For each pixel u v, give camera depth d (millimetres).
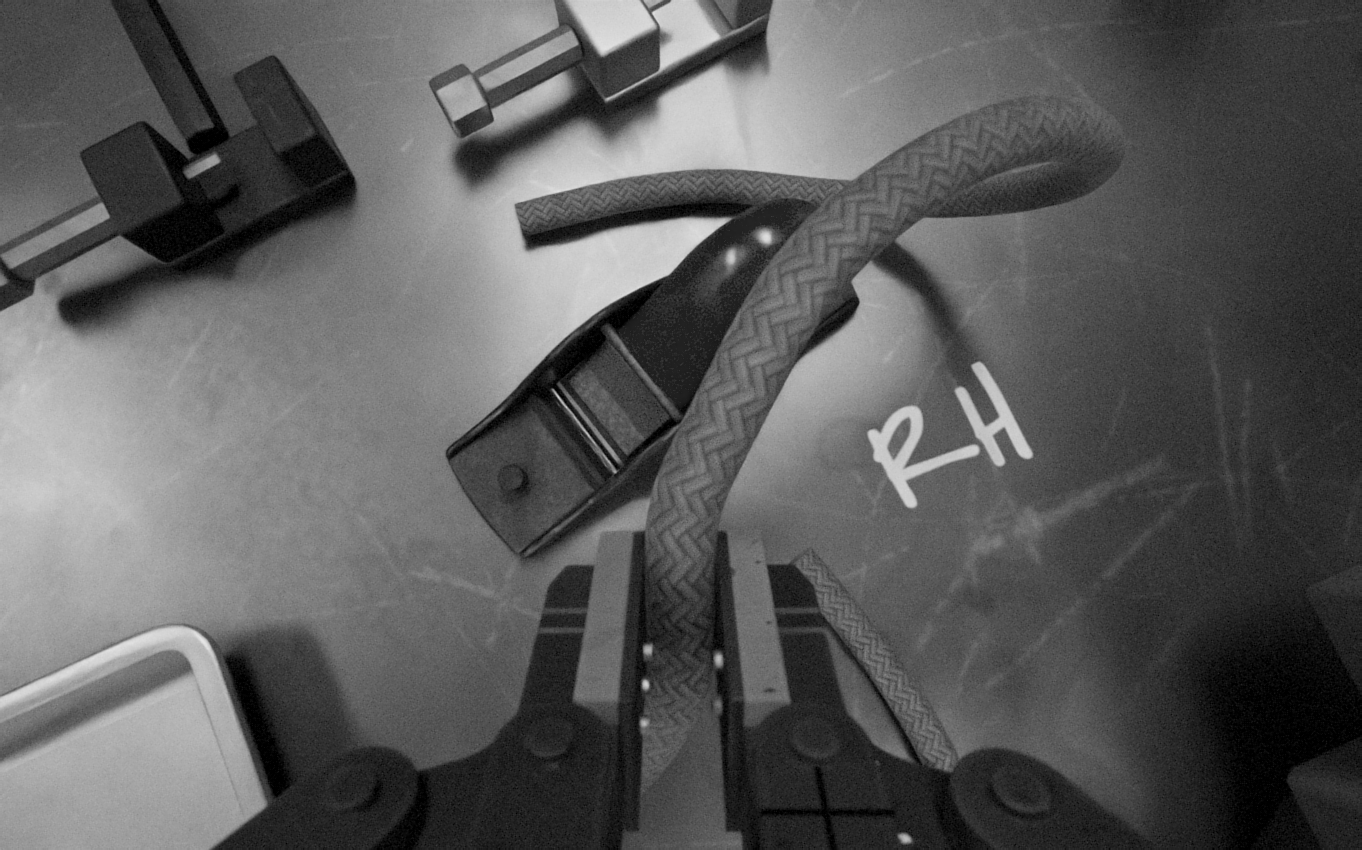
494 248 252
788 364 104
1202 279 251
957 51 264
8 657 230
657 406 225
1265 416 243
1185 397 244
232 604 233
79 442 241
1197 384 245
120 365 245
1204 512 238
